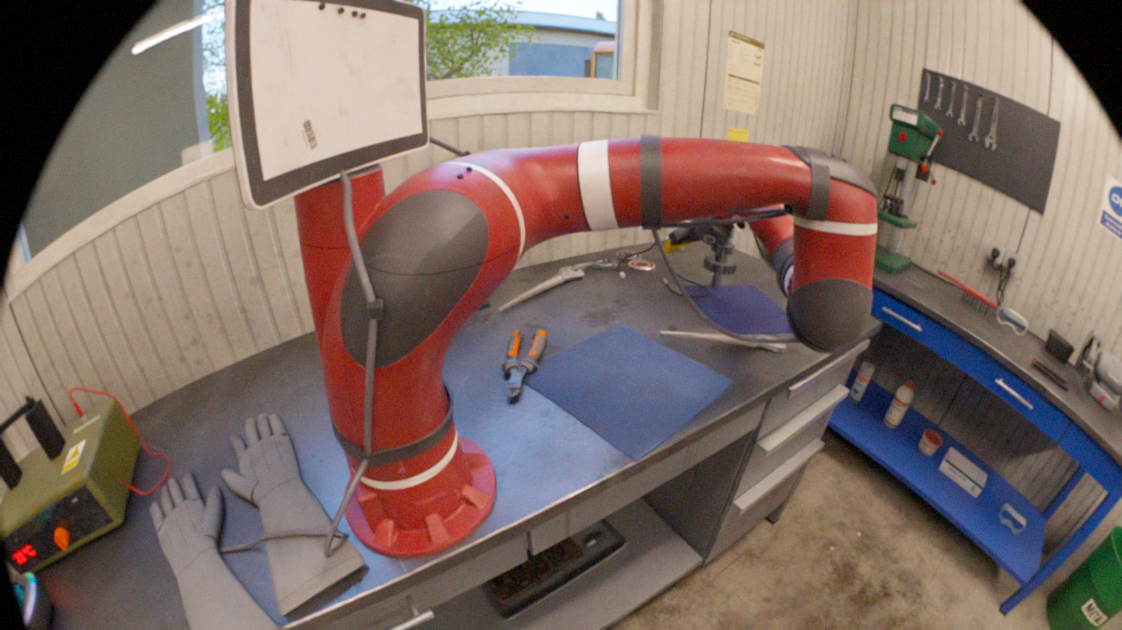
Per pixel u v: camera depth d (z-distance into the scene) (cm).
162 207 49.8
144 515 44.2
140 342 59.3
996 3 54.2
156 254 53.8
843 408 181.0
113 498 39.7
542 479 56.8
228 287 69.4
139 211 45.9
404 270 27.8
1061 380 87.7
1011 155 94.3
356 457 39.4
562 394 70.5
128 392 61.2
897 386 192.6
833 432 198.3
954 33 83.1
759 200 40.0
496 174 34.4
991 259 122.5
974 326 109.9
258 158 17.6
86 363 49.8
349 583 43.0
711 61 103.1
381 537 46.5
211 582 37.1
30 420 27.4
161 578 37.3
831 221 39.3
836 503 163.7
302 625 38.6
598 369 75.7
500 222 32.4
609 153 39.8
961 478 141.6
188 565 38.2
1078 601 85.9
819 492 168.6
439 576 53.2
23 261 27.5
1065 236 88.0
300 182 22.0
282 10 13.3
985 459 156.1
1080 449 77.0
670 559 123.3
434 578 52.8
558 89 92.4
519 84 86.4
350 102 24.0
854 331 44.7
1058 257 94.9
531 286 103.0
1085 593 82.9
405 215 27.8
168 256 56.1
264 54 14.1
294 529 45.1
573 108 92.6
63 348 43.3
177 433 59.3
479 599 111.3
